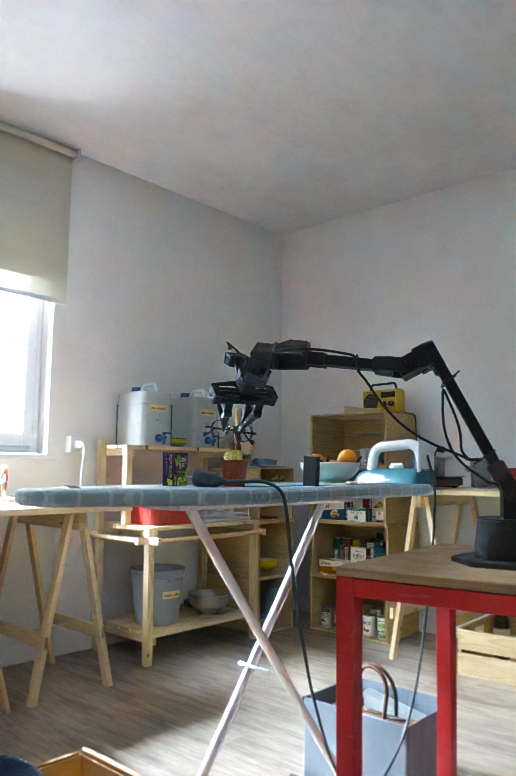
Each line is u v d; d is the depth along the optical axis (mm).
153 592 2971
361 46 2490
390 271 3954
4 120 3039
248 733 2179
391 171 3562
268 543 3870
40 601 2921
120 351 3488
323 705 1808
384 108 2930
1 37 2432
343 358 1310
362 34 2418
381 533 3598
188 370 3838
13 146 3059
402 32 2402
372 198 3926
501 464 1194
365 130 3128
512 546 1142
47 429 3137
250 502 1242
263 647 1457
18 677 2727
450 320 3661
